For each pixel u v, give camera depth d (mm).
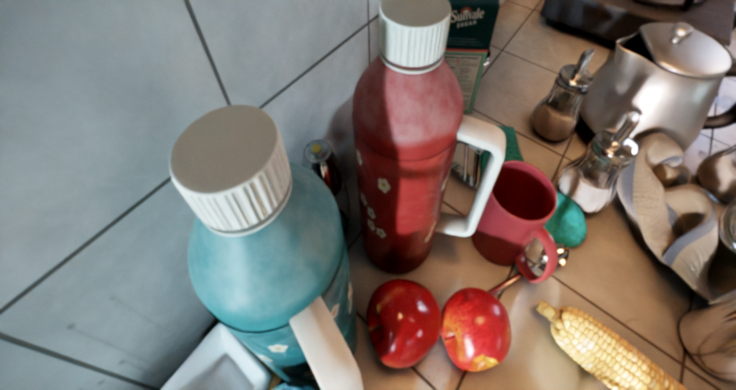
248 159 147
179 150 151
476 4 454
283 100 321
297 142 367
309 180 205
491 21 468
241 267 169
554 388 346
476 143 274
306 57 322
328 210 203
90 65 184
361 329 383
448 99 251
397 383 351
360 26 372
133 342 294
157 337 316
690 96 427
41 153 182
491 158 288
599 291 403
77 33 173
